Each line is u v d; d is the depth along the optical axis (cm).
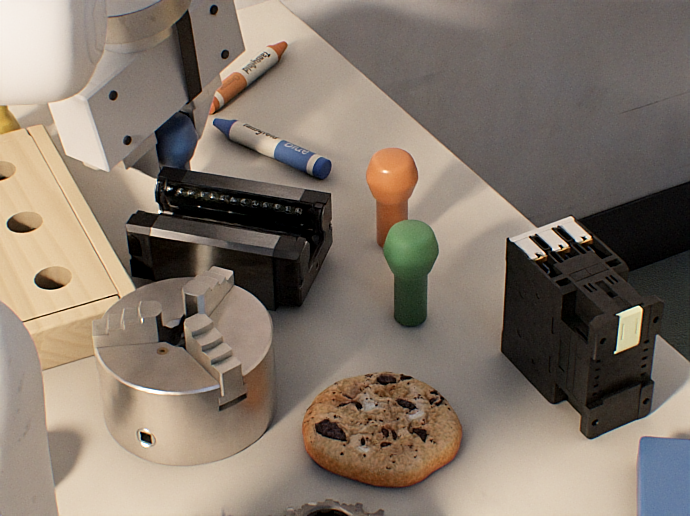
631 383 95.0
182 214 109.1
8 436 62.1
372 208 112.9
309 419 95.0
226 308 96.4
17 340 62.2
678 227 186.7
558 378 95.8
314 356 101.3
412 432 94.1
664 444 91.8
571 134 171.3
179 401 91.2
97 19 75.3
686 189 183.8
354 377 97.7
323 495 92.3
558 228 96.8
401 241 99.2
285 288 103.2
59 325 99.2
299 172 116.3
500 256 108.6
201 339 91.9
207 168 116.9
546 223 176.8
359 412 95.5
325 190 114.6
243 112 122.3
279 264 102.3
